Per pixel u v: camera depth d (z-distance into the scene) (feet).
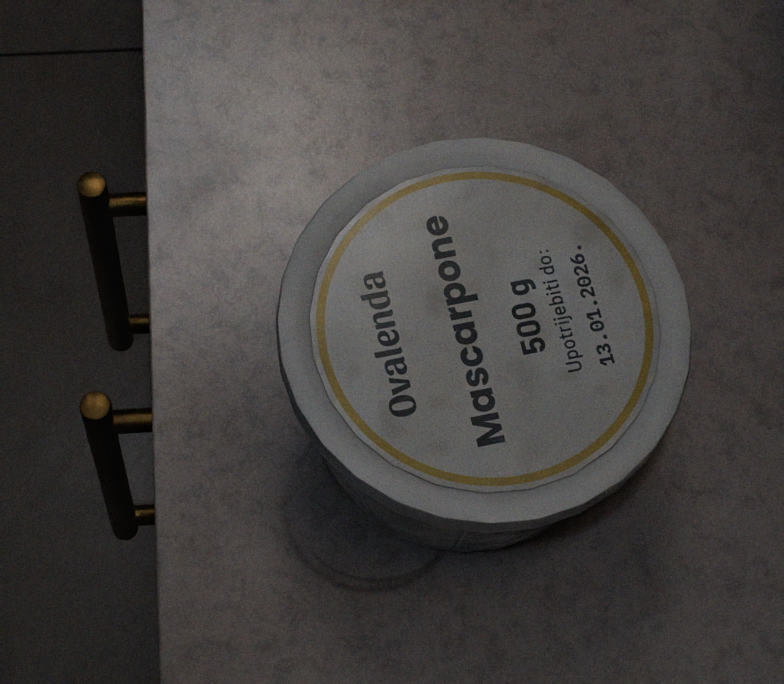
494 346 1.812
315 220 1.845
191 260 2.093
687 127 2.189
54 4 5.586
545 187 1.877
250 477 2.006
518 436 1.781
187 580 1.961
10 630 4.899
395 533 1.963
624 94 2.200
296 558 1.976
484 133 2.171
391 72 2.193
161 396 2.033
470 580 1.978
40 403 5.131
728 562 2.001
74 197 5.360
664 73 2.214
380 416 1.780
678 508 2.020
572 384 1.803
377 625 1.955
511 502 1.752
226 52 2.191
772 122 2.198
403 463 1.765
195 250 2.097
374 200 1.862
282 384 2.046
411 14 2.223
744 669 1.959
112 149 5.422
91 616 4.925
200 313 2.070
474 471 1.766
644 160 2.170
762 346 2.094
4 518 5.008
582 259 1.851
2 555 4.971
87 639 4.902
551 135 2.175
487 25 2.224
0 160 5.390
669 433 2.050
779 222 2.151
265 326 2.069
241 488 2.001
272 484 2.004
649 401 1.802
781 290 2.120
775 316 2.108
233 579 1.964
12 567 4.961
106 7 5.591
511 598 1.973
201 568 1.967
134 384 5.166
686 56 2.224
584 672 1.949
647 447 1.779
